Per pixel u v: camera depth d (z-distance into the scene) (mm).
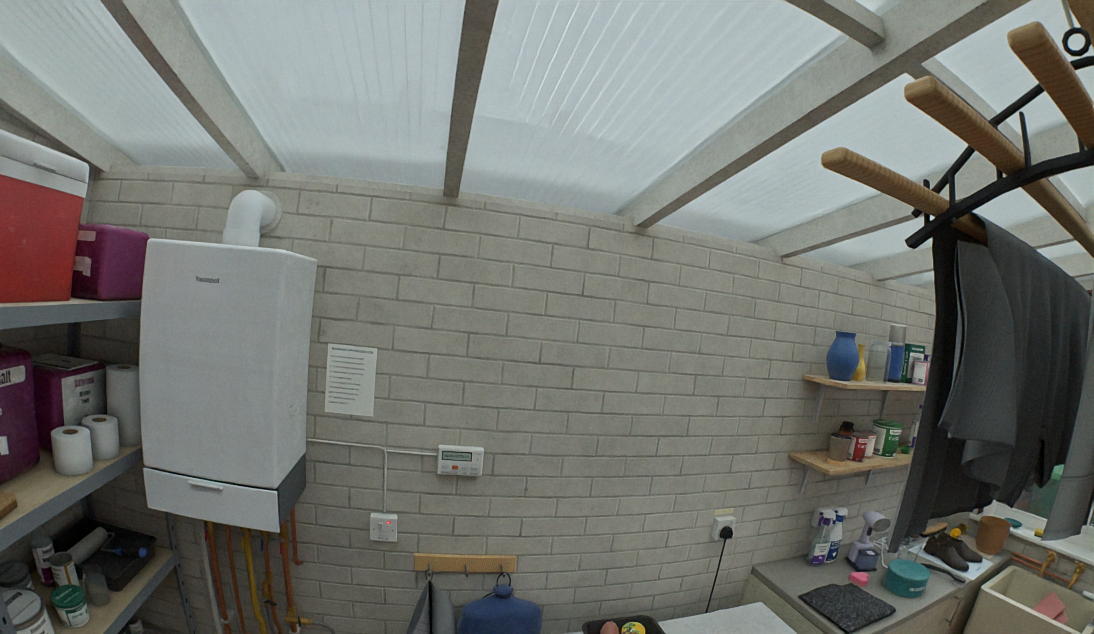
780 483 1687
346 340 1273
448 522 1373
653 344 1505
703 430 1574
